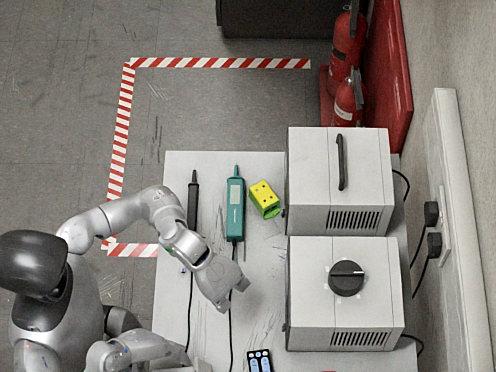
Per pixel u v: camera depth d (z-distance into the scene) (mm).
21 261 1259
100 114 3026
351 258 1597
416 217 2099
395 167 1894
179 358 1483
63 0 3343
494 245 1396
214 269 1460
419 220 2060
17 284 1269
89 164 2910
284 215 1778
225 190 1866
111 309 1867
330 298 1552
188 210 1814
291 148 1735
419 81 2075
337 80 2917
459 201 1542
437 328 1822
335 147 1735
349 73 2869
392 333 1550
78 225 1505
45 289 1271
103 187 2858
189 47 3193
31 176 2886
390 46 2400
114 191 2849
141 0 3333
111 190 2851
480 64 1496
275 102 3046
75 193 2847
